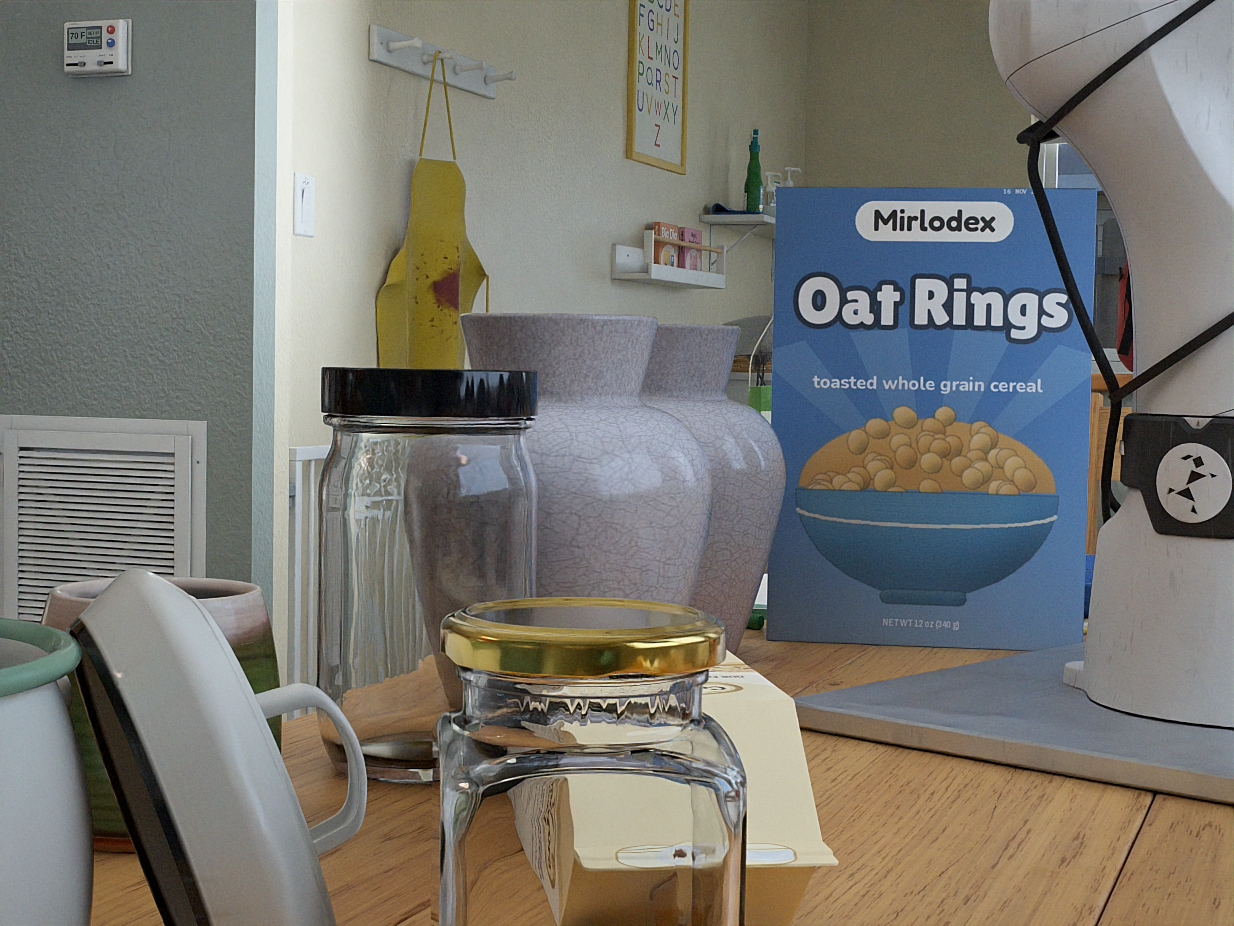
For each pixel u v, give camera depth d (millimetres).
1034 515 1170
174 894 520
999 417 1171
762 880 556
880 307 1179
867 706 902
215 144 3226
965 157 6461
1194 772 773
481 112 4186
